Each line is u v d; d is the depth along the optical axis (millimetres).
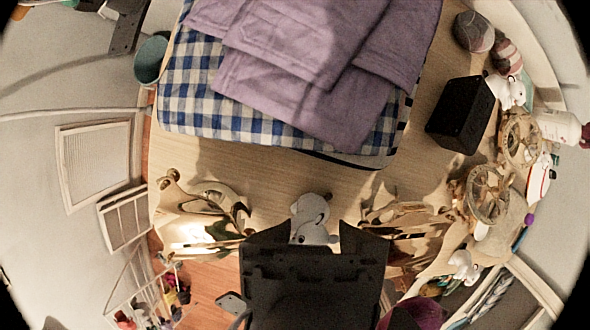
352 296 86
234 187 241
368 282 86
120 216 948
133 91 936
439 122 190
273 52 107
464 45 167
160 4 473
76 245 540
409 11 97
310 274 96
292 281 91
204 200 158
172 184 149
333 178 235
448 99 187
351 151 130
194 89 131
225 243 177
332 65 108
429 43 107
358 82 115
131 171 1103
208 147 231
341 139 125
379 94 115
